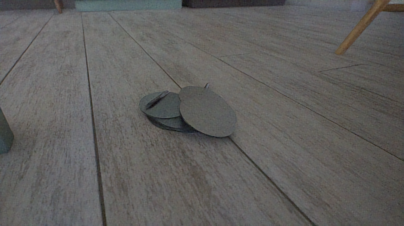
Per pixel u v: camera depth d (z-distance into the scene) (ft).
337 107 1.306
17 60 2.056
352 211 0.709
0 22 3.933
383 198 0.753
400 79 1.698
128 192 0.768
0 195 0.753
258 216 0.692
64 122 1.147
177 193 0.766
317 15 5.094
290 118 1.196
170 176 0.833
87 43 2.630
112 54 2.236
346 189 0.785
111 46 2.514
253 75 1.751
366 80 1.676
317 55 2.250
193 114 1.078
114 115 1.212
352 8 5.855
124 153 0.943
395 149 0.977
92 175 0.834
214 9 6.103
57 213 0.696
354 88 1.546
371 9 1.987
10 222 0.669
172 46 2.531
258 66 1.942
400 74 1.793
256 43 2.683
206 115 1.101
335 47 2.537
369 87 1.563
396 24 4.038
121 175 0.836
